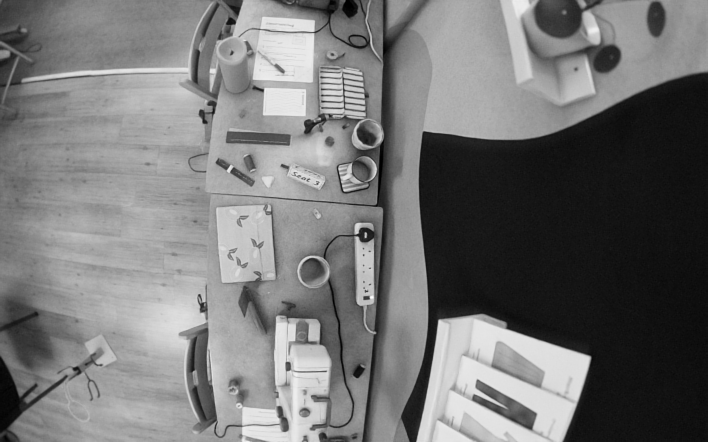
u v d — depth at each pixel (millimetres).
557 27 244
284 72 929
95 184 1331
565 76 344
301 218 951
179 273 1485
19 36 1032
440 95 753
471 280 593
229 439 852
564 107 364
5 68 1017
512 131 491
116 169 1375
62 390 1165
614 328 259
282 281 931
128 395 1333
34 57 1112
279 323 839
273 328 918
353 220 998
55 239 1232
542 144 418
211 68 1536
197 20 1495
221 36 1115
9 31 911
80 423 1180
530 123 443
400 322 906
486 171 569
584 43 261
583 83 312
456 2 641
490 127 555
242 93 898
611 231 286
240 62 709
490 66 540
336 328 977
